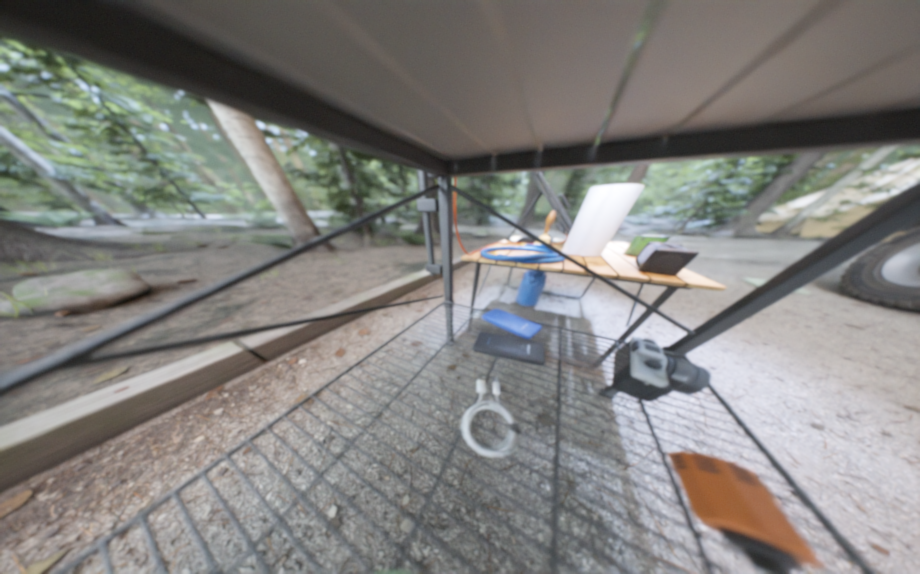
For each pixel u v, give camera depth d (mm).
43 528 298
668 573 270
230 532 298
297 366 620
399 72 123
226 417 463
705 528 308
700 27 89
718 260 2363
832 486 363
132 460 380
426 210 388
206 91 109
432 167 290
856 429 463
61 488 341
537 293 987
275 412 477
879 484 367
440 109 164
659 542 296
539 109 160
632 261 516
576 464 388
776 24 87
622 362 292
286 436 427
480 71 119
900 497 350
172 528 301
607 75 120
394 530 303
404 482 178
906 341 807
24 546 282
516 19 87
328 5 85
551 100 147
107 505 323
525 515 320
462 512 322
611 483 361
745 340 798
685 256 359
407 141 236
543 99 146
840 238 208
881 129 159
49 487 342
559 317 953
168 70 97
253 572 265
